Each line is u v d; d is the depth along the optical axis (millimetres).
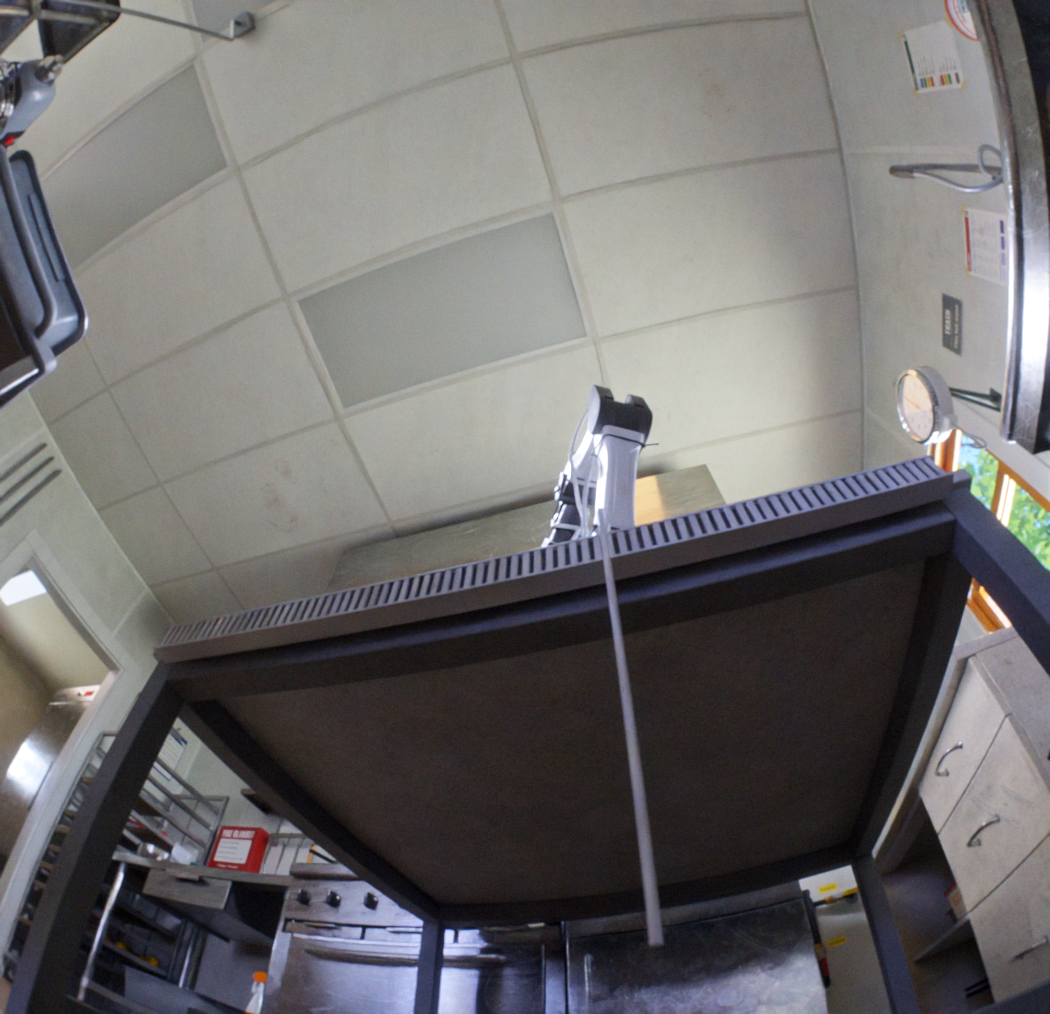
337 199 1950
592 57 1672
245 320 2204
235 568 2963
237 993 1667
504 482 2674
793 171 1887
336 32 1566
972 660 899
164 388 2355
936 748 1076
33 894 1495
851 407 2453
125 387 2337
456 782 807
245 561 2930
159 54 1488
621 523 772
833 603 610
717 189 1948
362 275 2133
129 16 1336
